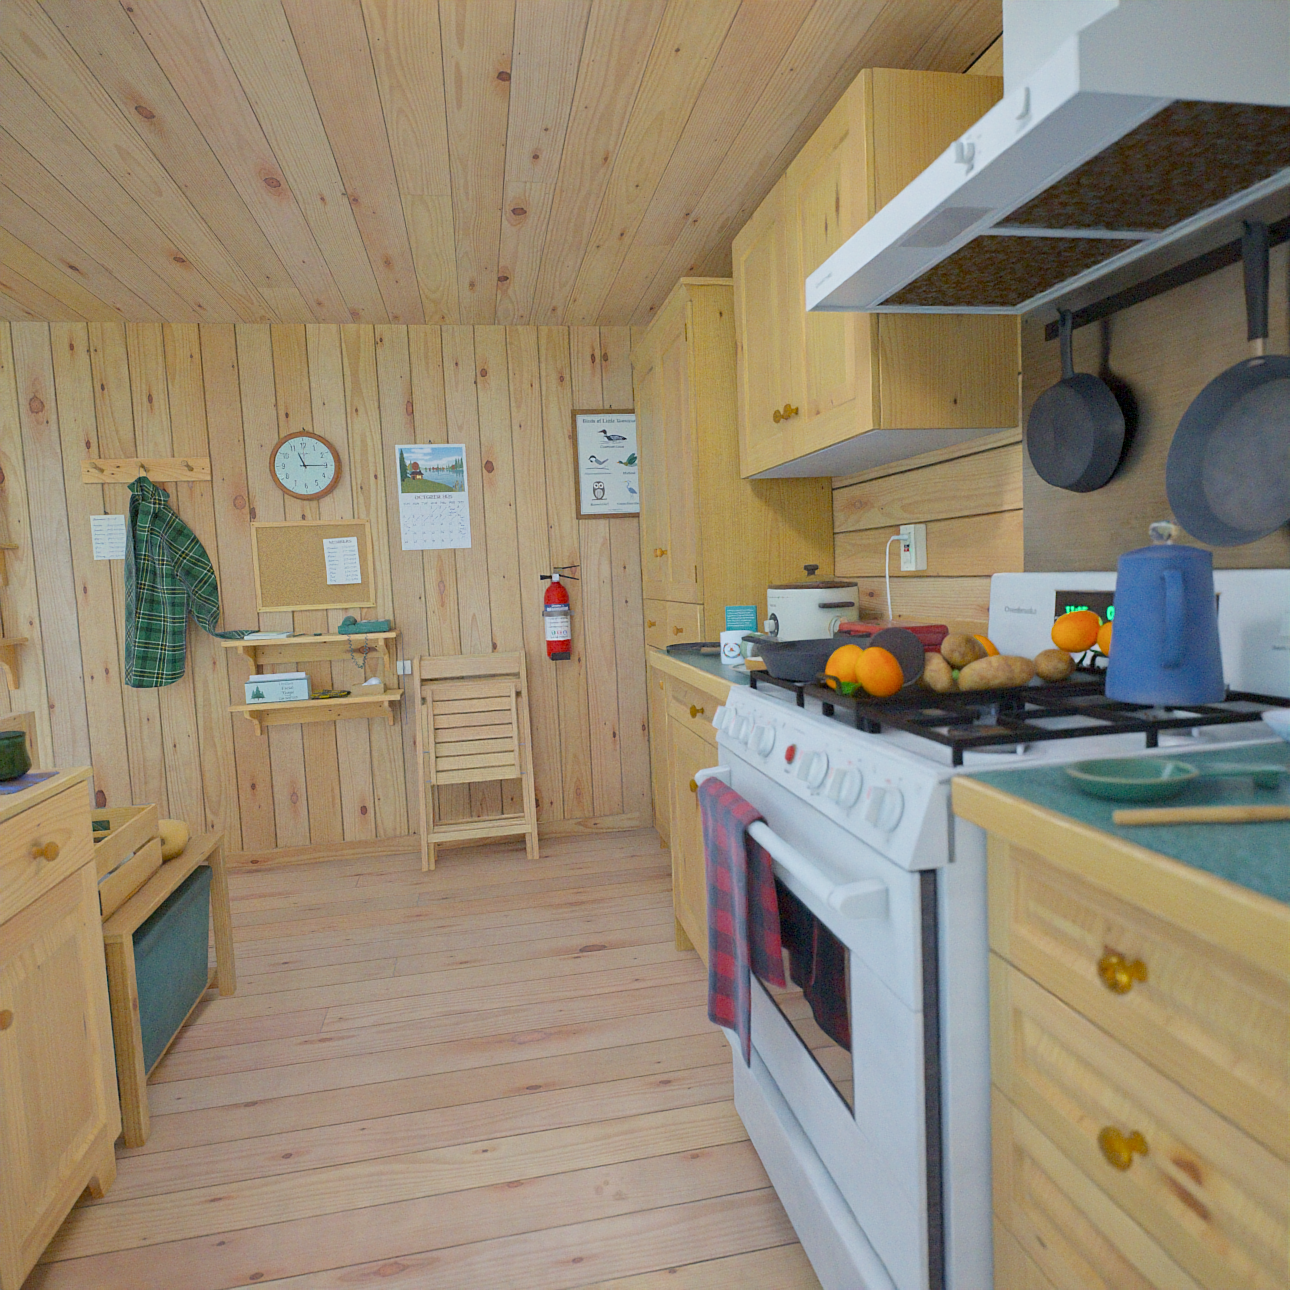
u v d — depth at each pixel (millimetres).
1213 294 1276
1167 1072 691
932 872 952
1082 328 1549
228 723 3477
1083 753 1041
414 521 3556
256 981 2510
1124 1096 752
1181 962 679
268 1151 1749
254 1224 1549
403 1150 1732
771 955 1301
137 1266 1465
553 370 3627
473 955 2616
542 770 3733
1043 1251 868
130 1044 1764
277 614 3484
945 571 2057
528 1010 2269
